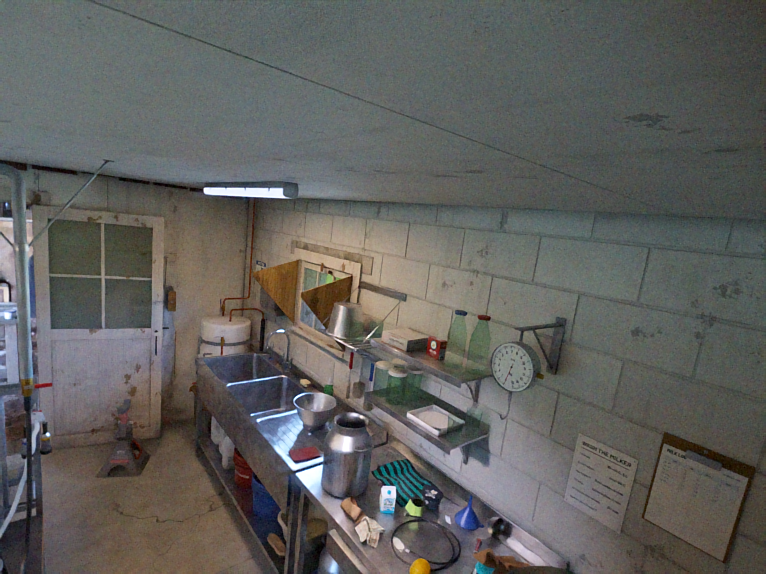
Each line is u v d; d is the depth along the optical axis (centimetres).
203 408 376.4
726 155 53.1
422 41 31.7
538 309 166.5
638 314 138.3
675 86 34.2
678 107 38.7
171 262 370.5
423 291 217.5
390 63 36.7
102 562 241.2
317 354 305.9
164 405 393.4
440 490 193.1
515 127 52.1
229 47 37.4
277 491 220.4
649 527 137.3
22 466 225.3
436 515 184.4
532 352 139.2
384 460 216.8
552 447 163.4
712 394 123.2
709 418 123.9
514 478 177.3
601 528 149.4
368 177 126.1
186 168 173.0
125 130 92.0
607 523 147.3
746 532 117.8
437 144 67.6
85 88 58.7
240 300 418.9
